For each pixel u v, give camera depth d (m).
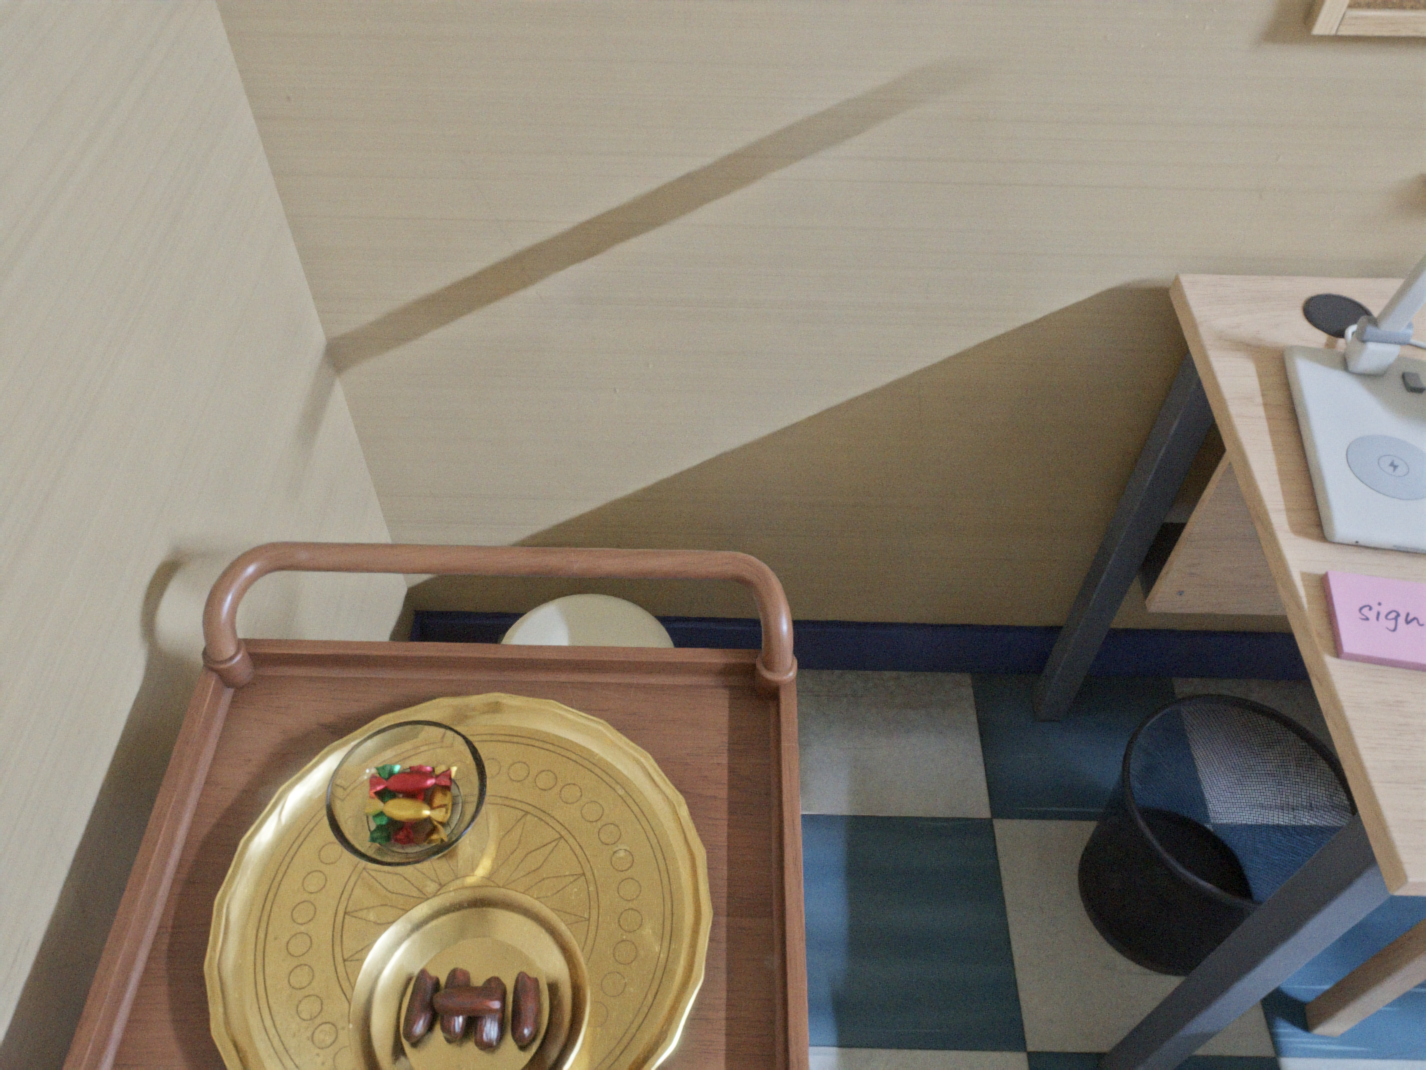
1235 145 1.030
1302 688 1.696
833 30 0.954
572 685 0.837
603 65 0.981
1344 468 0.931
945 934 1.458
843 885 1.497
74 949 0.763
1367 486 0.919
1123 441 1.330
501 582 1.568
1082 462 1.359
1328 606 0.864
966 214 1.092
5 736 0.682
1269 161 1.042
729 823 0.770
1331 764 1.303
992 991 1.414
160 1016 0.687
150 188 0.842
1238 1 0.929
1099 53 0.965
